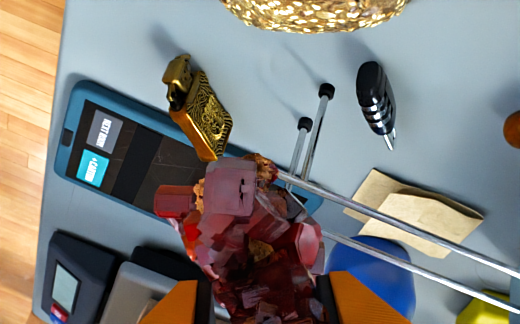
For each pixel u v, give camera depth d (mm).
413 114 410
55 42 1576
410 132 423
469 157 427
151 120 462
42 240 678
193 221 100
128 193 541
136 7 398
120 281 586
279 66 407
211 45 407
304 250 98
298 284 88
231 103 444
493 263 375
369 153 448
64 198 598
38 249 701
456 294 560
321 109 397
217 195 78
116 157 506
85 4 406
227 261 89
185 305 87
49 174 573
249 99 437
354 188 482
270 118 446
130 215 592
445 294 564
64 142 506
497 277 525
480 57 363
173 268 608
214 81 432
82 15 414
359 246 396
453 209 456
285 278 89
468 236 492
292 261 95
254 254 97
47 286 712
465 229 467
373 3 315
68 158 525
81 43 434
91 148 505
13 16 1541
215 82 432
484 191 449
